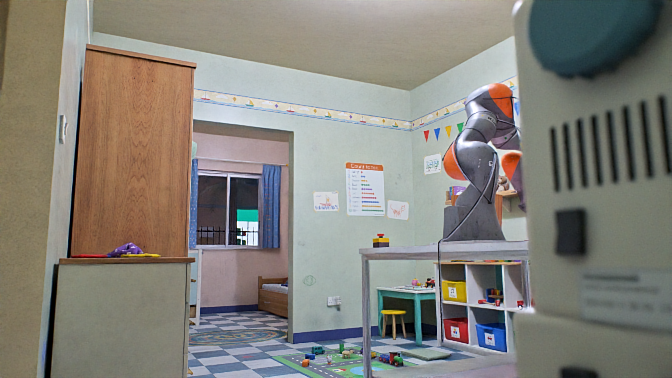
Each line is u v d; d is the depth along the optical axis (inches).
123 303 70.10
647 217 9.28
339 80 210.71
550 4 10.36
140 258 71.57
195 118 178.49
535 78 11.91
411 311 211.98
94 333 67.85
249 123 188.25
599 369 9.97
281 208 319.56
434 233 205.79
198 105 179.69
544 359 11.19
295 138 196.78
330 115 206.10
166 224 106.41
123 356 69.17
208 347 178.41
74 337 66.65
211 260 293.39
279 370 140.69
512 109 88.09
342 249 200.01
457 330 169.91
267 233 307.46
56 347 65.51
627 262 9.58
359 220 205.79
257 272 305.92
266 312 292.07
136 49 171.87
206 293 289.34
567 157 10.92
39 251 55.52
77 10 81.10
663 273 8.95
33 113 57.12
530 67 12.07
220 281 294.22
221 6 150.36
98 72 104.08
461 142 82.24
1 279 53.47
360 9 153.02
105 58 105.14
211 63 184.29
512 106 87.83
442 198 202.36
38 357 54.50
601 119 10.26
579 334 10.43
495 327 165.93
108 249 100.31
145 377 70.13
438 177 205.57
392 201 215.16
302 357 157.95
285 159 325.77
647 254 9.24
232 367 145.18
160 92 109.70
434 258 80.81
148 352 70.77
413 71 204.60
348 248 201.41
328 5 150.40
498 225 77.64
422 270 211.81
